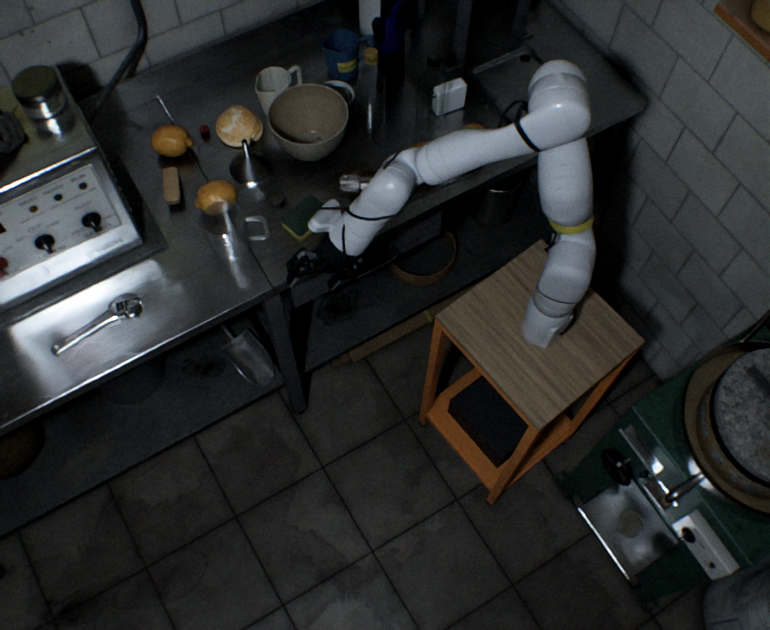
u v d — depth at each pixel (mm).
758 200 1708
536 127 1079
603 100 1863
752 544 1517
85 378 1504
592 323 1714
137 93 1790
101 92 1727
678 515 1686
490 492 2186
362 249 1375
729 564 1537
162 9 1652
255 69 1884
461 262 2432
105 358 1524
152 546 2208
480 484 2317
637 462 1748
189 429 2165
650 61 1805
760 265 1804
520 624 2131
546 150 1206
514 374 1654
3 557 2179
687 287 2111
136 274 1613
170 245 1647
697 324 2150
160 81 1799
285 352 1971
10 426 1470
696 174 1856
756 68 1529
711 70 1644
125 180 1709
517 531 2251
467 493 2304
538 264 1780
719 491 1506
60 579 2157
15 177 1303
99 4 1554
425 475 2323
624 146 2061
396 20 1668
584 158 1205
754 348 1688
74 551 2194
